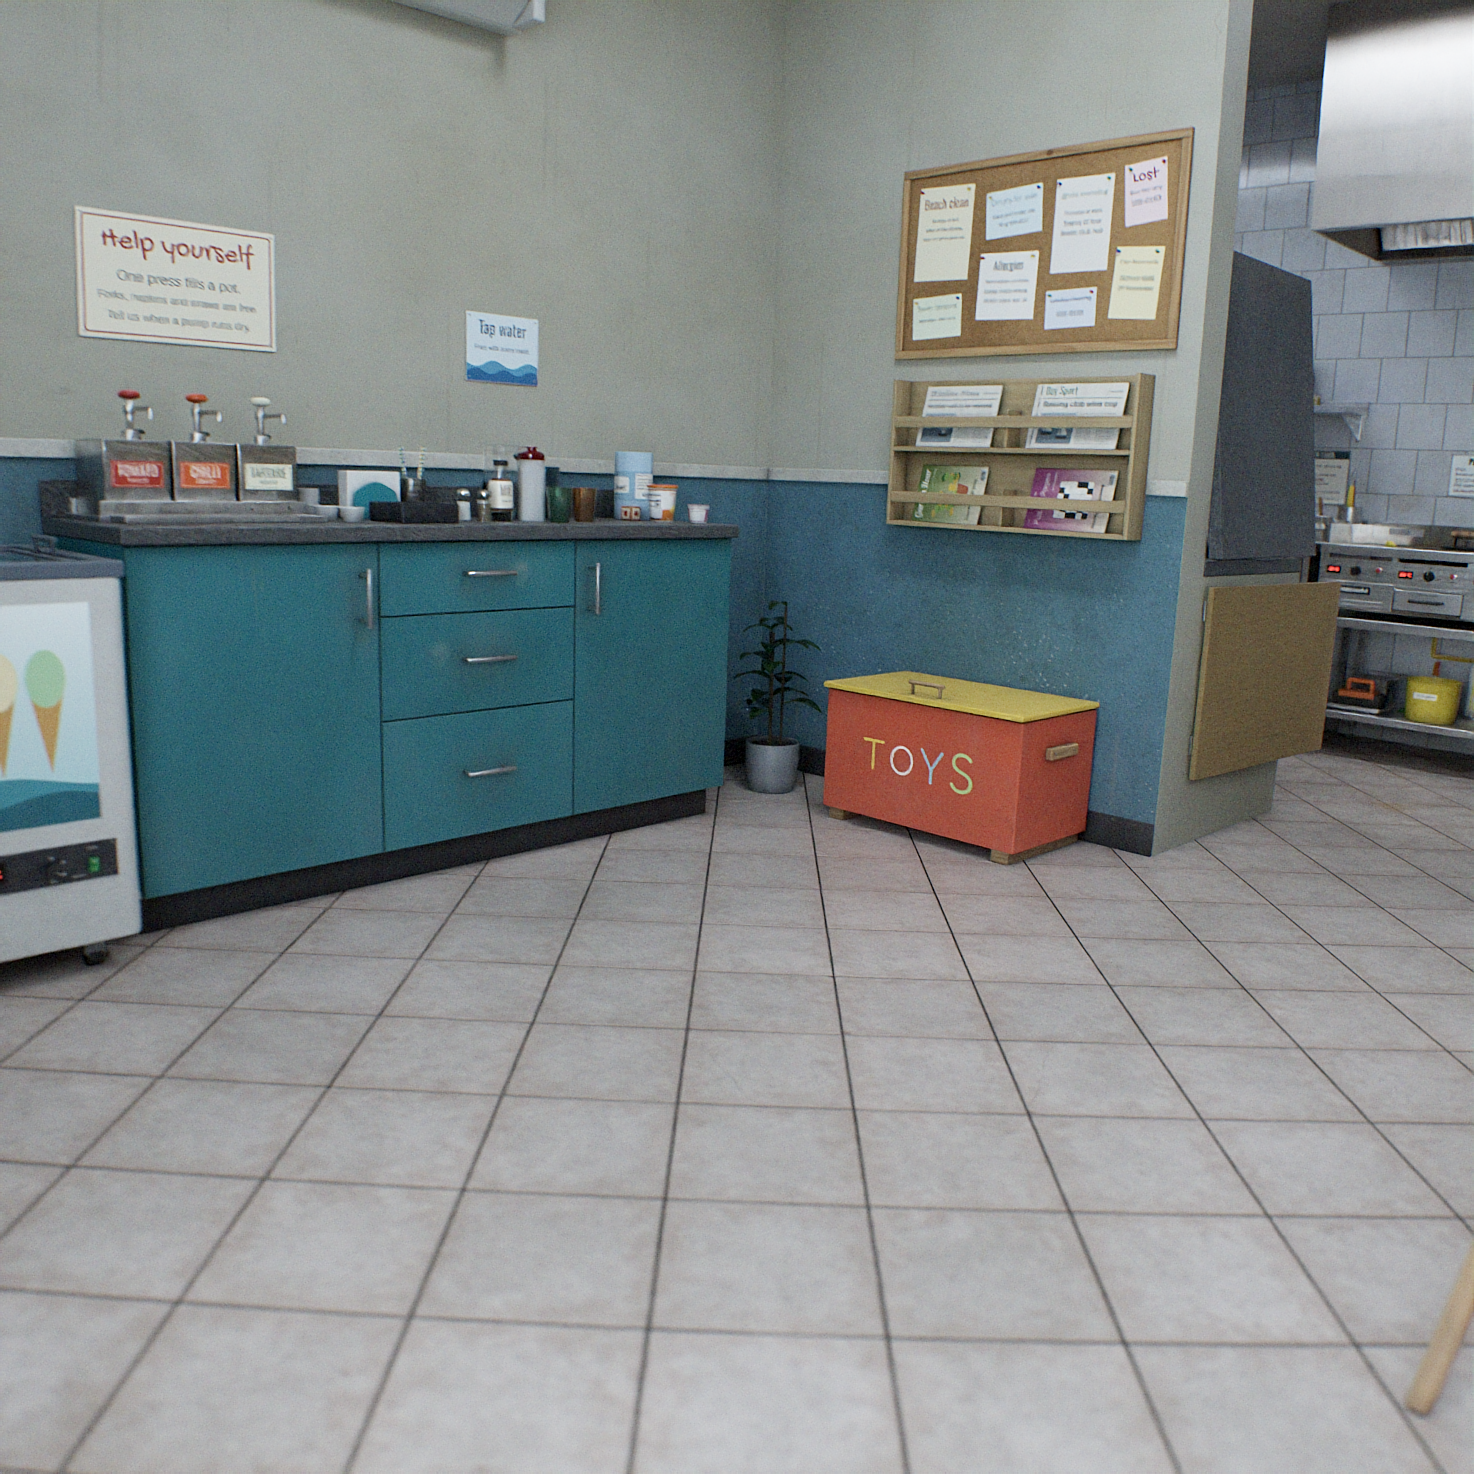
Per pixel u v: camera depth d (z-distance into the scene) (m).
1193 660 3.765
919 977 2.784
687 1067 2.316
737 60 4.251
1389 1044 2.501
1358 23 4.700
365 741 3.102
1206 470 3.626
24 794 2.434
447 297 3.635
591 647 3.559
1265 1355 1.563
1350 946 3.061
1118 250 3.597
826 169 4.328
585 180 3.901
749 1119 2.133
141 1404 1.403
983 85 3.859
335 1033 2.392
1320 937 3.119
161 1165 1.904
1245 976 2.847
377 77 3.365
